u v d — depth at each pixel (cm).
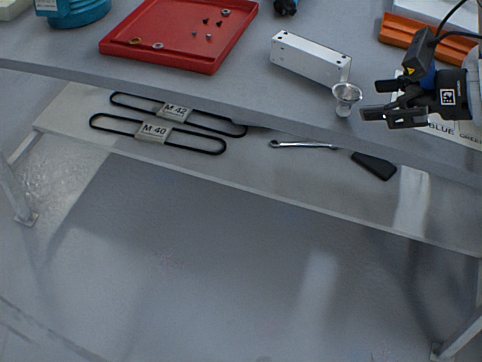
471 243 118.1
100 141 140.2
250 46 85.3
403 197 128.5
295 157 137.4
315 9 96.6
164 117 146.5
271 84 77.6
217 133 143.3
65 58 82.9
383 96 76.8
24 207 148.0
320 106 74.3
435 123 72.6
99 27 90.4
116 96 154.6
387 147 68.9
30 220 152.1
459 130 71.9
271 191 128.8
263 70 80.2
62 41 87.2
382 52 86.2
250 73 79.6
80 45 85.9
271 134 143.5
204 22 89.9
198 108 77.0
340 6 98.4
